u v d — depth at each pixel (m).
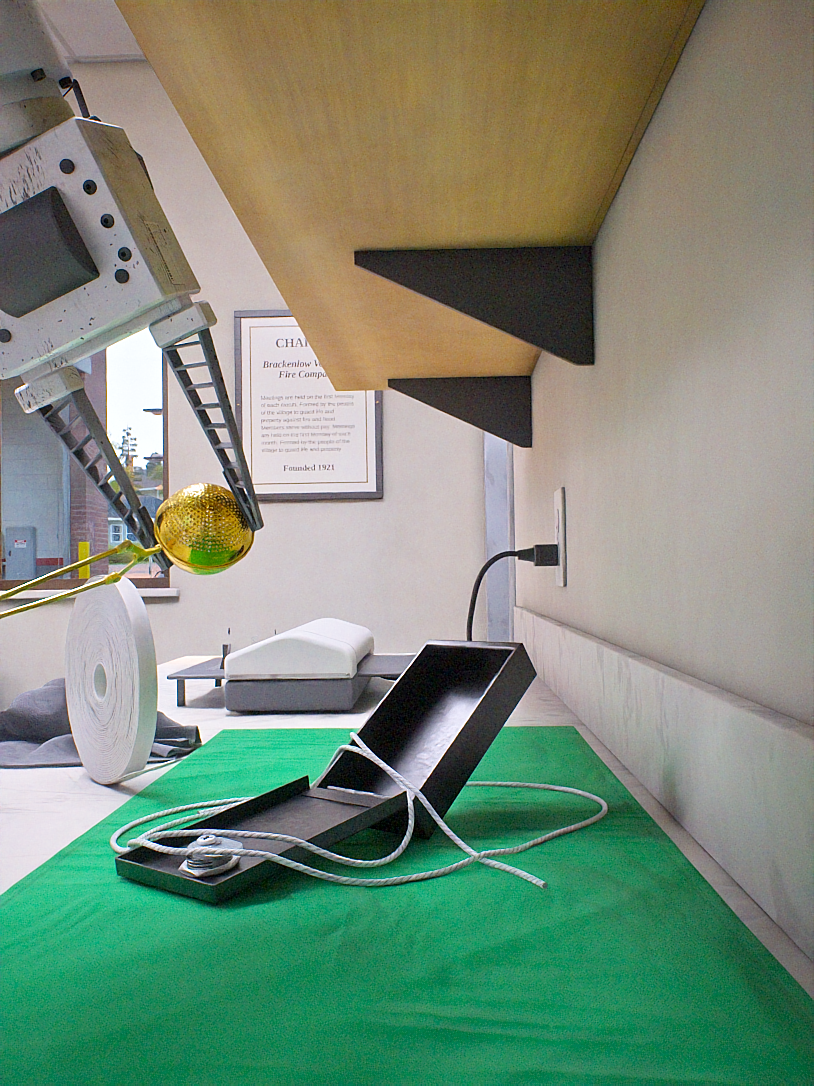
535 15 0.579
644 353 0.753
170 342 0.481
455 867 0.502
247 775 0.754
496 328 0.991
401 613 3.389
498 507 3.063
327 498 3.386
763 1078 0.296
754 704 0.482
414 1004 0.350
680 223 0.637
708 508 0.582
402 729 0.651
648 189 0.729
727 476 0.543
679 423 0.648
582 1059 0.309
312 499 3.394
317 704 1.081
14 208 0.449
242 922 0.435
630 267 0.801
